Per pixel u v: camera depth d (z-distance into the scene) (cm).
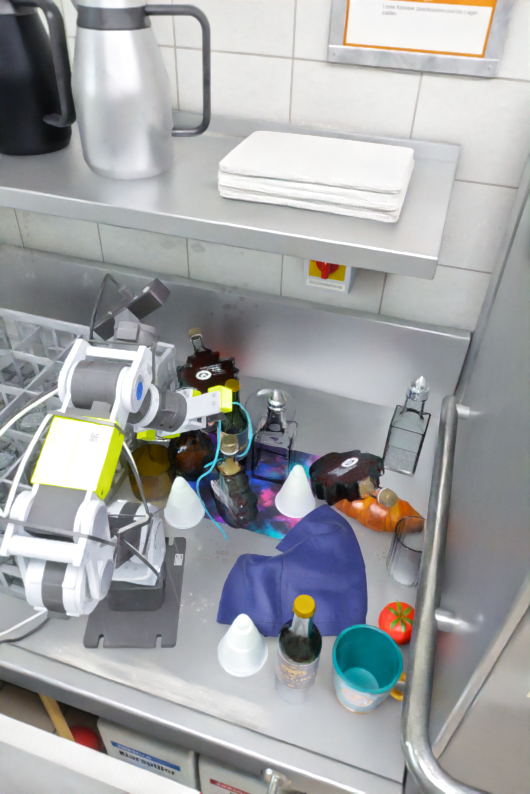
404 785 71.7
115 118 76.0
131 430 104.3
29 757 73.9
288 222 72.4
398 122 92.0
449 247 101.6
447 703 59.0
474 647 52.7
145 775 69.6
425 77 87.2
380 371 118.2
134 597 82.3
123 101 74.8
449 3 80.4
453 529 81.9
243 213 74.0
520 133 87.8
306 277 106.9
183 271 121.6
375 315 112.9
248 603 86.3
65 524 55.1
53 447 58.6
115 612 84.3
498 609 47.2
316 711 75.7
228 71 95.1
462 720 56.5
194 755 125.1
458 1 80.0
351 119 93.8
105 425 59.7
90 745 146.7
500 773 60.3
